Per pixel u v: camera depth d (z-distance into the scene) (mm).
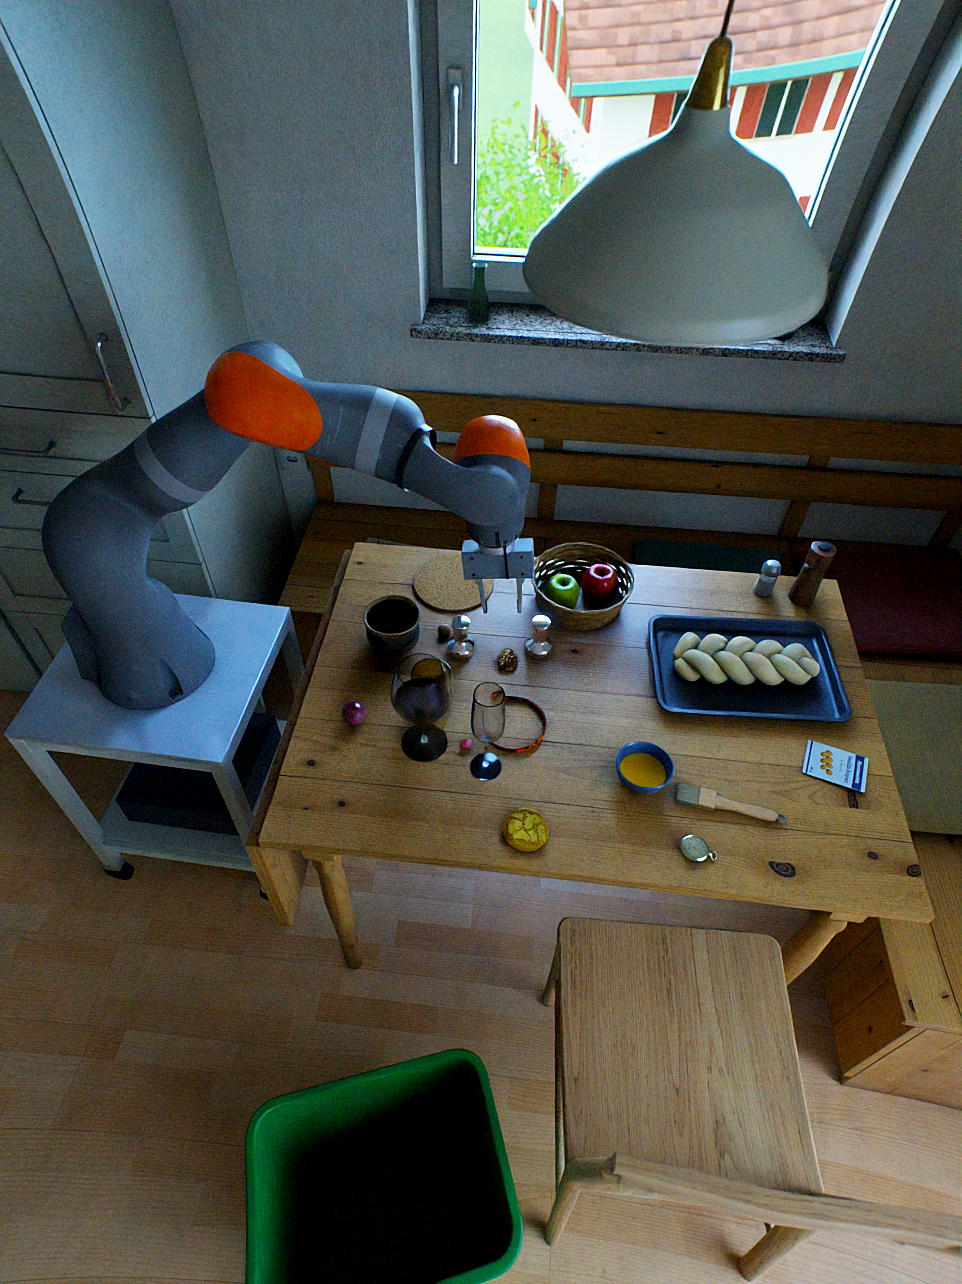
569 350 1957
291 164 1717
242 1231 1589
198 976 1902
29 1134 1701
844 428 1995
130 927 1981
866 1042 1614
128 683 1561
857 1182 1657
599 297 822
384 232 1798
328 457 1238
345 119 1643
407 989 1885
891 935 1526
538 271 878
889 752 1766
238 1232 1588
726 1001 1437
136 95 1441
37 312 1427
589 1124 1307
